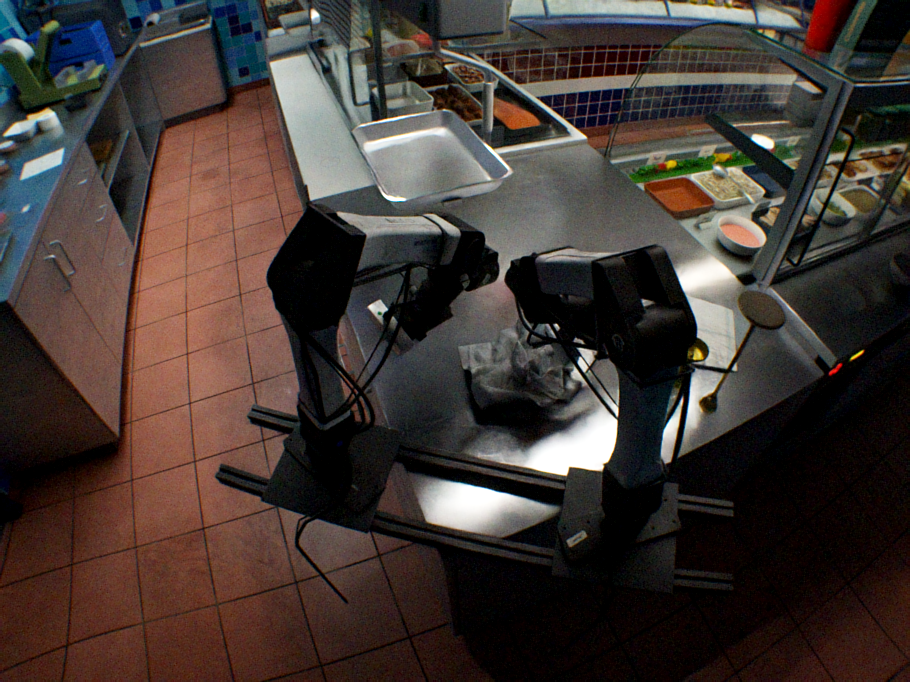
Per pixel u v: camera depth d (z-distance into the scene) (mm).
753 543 1640
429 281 796
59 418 1581
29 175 1729
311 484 833
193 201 3095
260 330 2328
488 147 1110
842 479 1782
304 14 2242
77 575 1496
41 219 1496
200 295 2490
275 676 1351
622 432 649
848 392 1434
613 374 1038
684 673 1354
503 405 975
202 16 3466
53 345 1435
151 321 2367
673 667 1371
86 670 1293
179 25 3350
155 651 1357
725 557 1614
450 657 1425
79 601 1435
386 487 1823
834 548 1588
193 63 3639
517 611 1422
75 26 2590
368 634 1468
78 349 1626
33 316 1339
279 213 2958
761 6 3758
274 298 611
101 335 1880
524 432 949
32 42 2369
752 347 1087
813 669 1311
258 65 4275
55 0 3082
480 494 866
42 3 2782
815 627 1401
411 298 851
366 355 1069
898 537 1587
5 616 1385
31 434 1565
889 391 2075
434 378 1031
